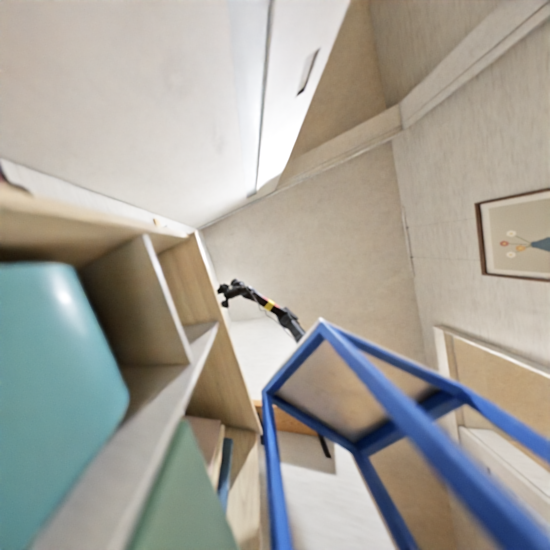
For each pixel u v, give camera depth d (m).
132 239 0.335
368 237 1.457
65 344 0.187
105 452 0.226
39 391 0.156
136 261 0.351
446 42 0.849
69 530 0.158
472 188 0.907
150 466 0.189
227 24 0.307
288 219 1.658
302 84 0.499
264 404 0.503
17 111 0.326
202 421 0.600
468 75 0.744
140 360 0.434
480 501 0.130
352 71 1.252
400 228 1.365
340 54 1.254
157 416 0.256
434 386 0.380
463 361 1.230
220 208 1.388
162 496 0.171
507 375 1.339
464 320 1.125
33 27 0.240
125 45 0.289
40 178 0.476
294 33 0.356
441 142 0.979
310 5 0.321
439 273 1.196
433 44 0.896
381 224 1.403
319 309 1.756
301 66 0.433
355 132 1.148
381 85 1.215
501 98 0.737
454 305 1.159
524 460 1.092
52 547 0.150
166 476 0.183
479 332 1.062
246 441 0.612
